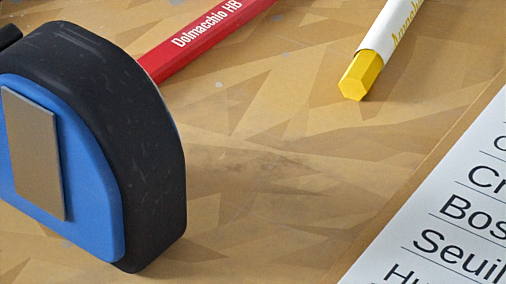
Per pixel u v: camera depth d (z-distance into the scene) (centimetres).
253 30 53.4
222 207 45.9
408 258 43.5
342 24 53.8
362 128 49.0
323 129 49.0
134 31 53.3
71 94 39.8
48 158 41.2
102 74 40.3
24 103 40.4
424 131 48.9
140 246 42.2
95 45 41.1
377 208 45.9
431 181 46.3
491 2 55.0
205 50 52.1
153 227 42.3
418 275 43.0
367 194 46.4
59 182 41.6
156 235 42.7
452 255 43.6
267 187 46.6
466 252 43.7
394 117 49.5
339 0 55.0
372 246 43.9
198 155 47.8
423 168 46.9
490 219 44.9
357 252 43.9
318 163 47.6
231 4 53.5
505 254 43.7
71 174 41.3
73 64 40.4
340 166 47.5
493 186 46.1
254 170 47.3
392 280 42.8
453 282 42.7
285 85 50.8
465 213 45.1
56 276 43.4
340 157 47.8
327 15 54.2
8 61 41.0
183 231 44.0
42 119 40.2
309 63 51.9
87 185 41.1
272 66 51.7
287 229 45.1
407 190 46.1
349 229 45.1
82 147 40.1
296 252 44.3
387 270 43.1
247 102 50.1
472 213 45.1
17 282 43.2
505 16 54.3
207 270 43.7
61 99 40.2
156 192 41.5
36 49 41.0
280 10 54.4
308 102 50.1
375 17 54.2
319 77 51.2
